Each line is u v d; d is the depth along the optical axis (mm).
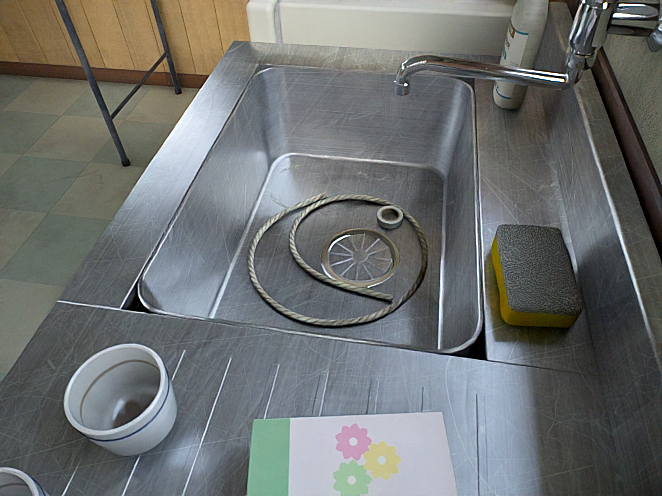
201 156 654
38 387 431
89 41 2263
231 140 720
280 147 913
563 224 552
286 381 430
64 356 452
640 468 343
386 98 822
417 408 410
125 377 401
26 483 325
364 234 782
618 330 399
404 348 451
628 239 412
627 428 367
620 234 418
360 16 861
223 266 721
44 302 1497
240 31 2100
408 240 774
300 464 337
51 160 1983
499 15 821
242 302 699
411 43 880
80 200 1813
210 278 680
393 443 345
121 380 400
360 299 698
